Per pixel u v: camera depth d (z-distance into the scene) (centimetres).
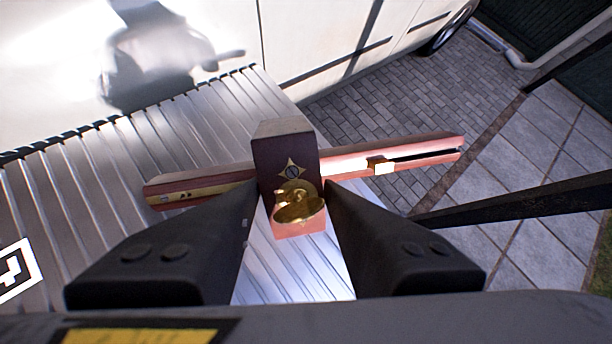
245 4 49.5
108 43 38.6
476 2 160.7
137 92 48.6
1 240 34.2
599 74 203.9
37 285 32.0
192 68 52.8
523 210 60.1
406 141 12.7
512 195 64.3
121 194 39.8
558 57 218.9
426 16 119.1
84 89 41.7
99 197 38.9
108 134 44.2
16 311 30.4
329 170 12.0
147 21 40.0
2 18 31.1
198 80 56.5
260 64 66.5
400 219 5.9
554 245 136.0
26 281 32.0
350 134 144.1
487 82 202.8
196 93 52.7
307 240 42.5
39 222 35.5
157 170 42.9
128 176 41.4
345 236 6.9
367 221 5.7
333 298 40.0
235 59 59.0
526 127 183.7
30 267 32.8
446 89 185.6
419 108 168.4
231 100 53.7
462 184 143.2
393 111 161.3
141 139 45.4
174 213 40.1
